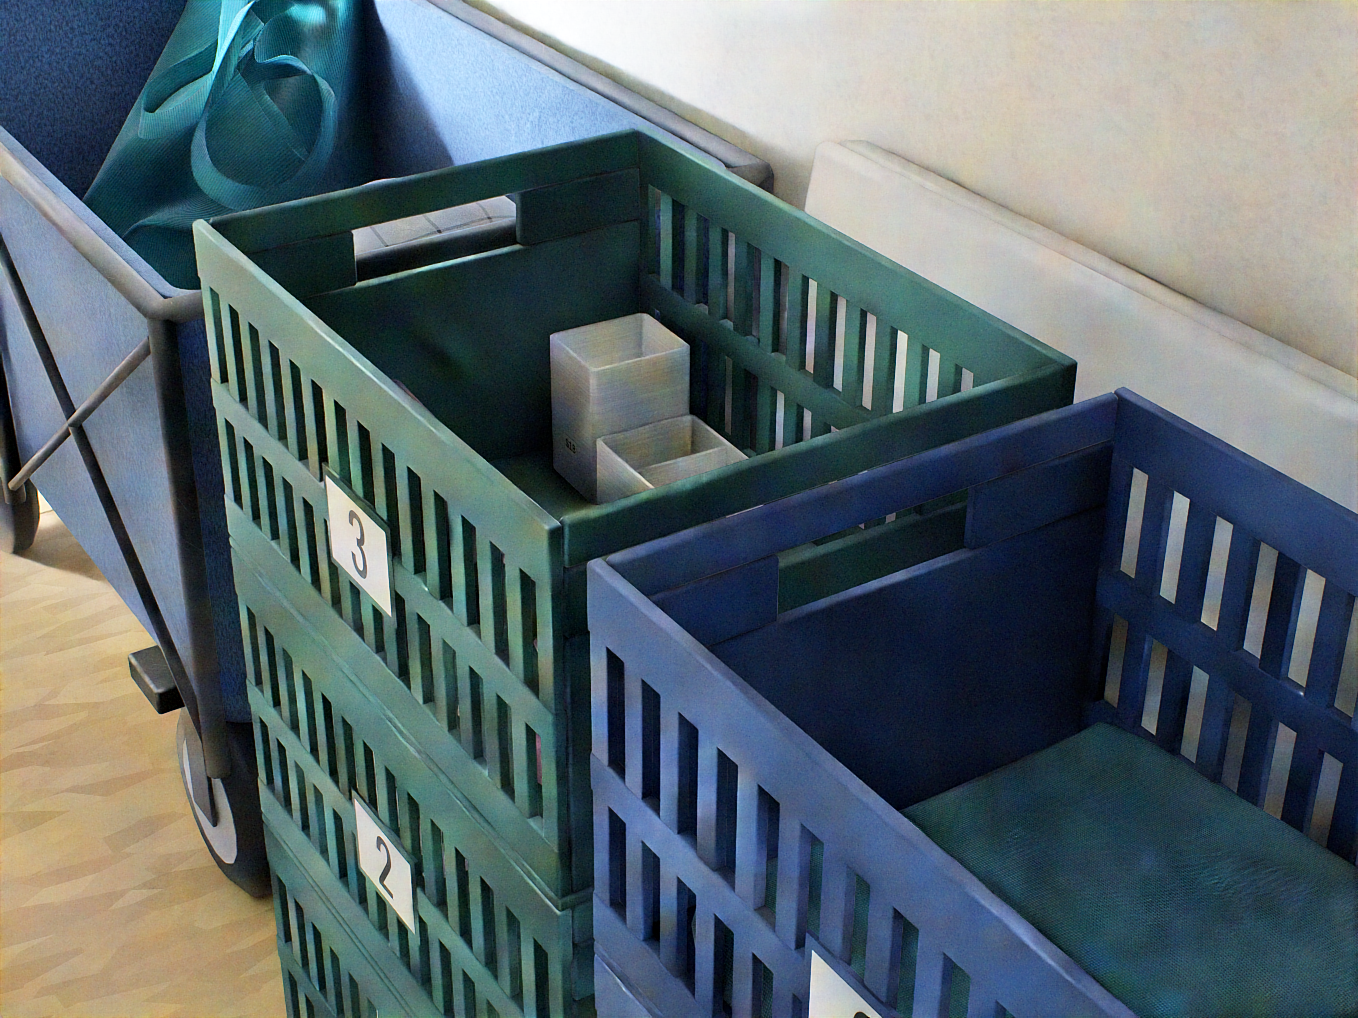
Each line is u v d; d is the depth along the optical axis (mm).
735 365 1287
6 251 1579
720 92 1582
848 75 1441
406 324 1271
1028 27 1274
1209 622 1153
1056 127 1276
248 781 1552
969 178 1360
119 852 1695
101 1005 1544
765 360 1254
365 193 1217
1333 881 912
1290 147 1124
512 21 1833
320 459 1104
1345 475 1067
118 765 1795
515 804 999
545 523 886
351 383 1029
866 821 725
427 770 1087
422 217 1588
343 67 1940
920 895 708
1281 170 1134
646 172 1313
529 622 937
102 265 1341
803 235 1184
